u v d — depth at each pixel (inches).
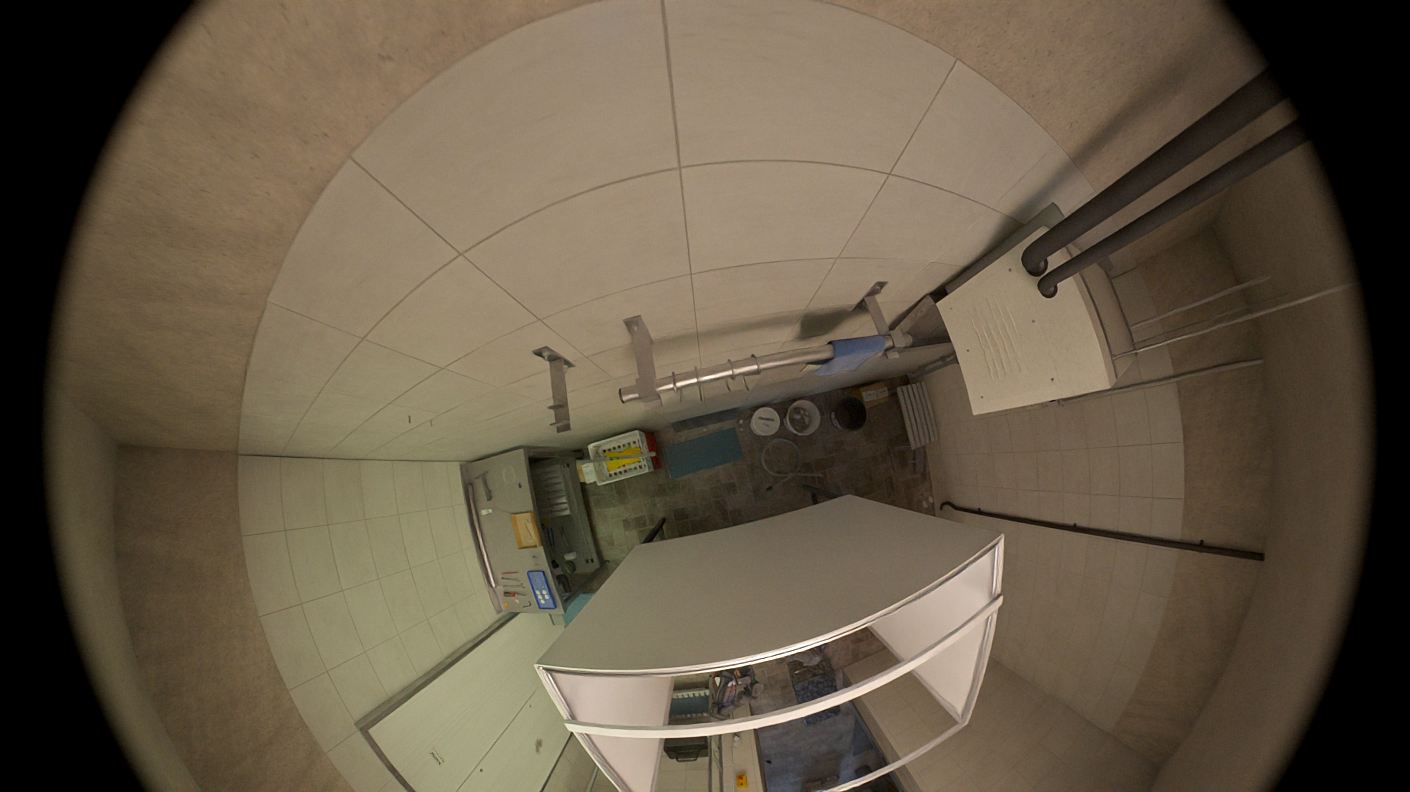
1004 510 48.86
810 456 85.61
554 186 6.98
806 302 22.59
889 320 29.85
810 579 25.84
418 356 12.42
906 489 83.97
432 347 12.53
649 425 73.30
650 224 10.86
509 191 6.21
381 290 6.15
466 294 10.24
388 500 27.68
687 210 10.48
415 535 32.14
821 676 63.82
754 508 83.96
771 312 23.61
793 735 71.51
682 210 10.41
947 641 15.14
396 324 8.69
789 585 25.90
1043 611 27.85
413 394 16.35
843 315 26.72
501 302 12.32
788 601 22.83
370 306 6.32
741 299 20.36
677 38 2.53
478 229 7.08
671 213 10.46
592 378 29.28
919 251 14.83
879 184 8.96
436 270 7.63
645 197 9.11
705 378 20.12
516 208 7.15
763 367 20.29
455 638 31.22
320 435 10.92
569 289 13.82
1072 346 7.60
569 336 19.11
